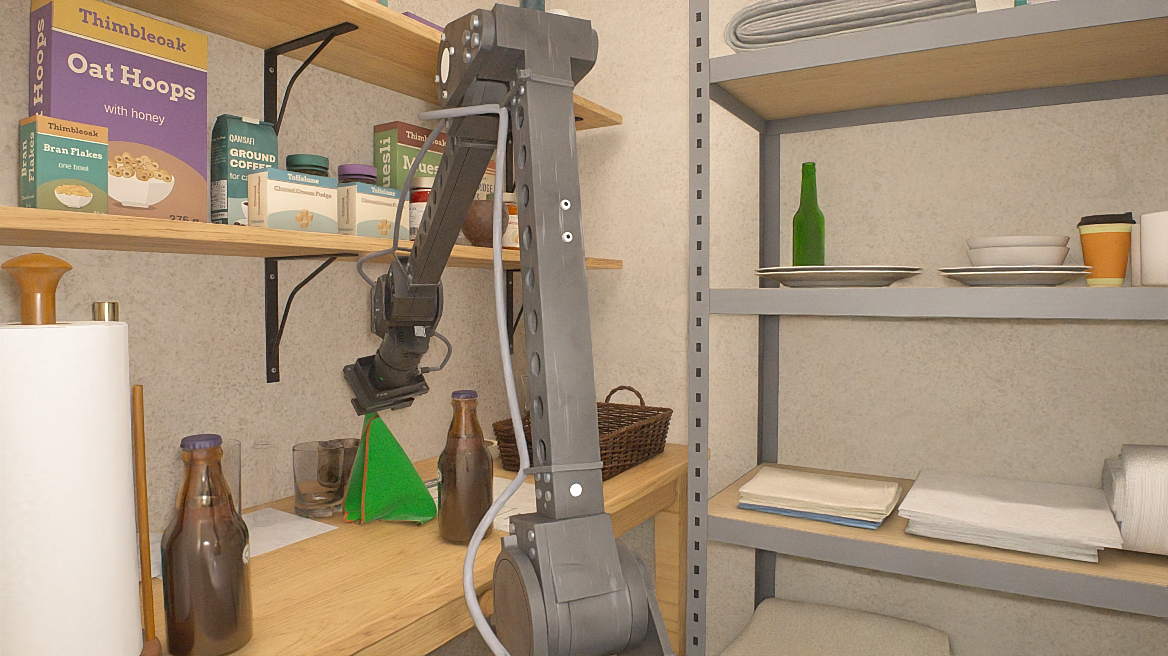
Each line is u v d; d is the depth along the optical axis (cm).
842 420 135.0
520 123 46.0
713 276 148.2
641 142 156.2
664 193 153.6
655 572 145.4
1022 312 84.7
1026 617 118.7
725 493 119.8
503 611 40.9
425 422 138.2
